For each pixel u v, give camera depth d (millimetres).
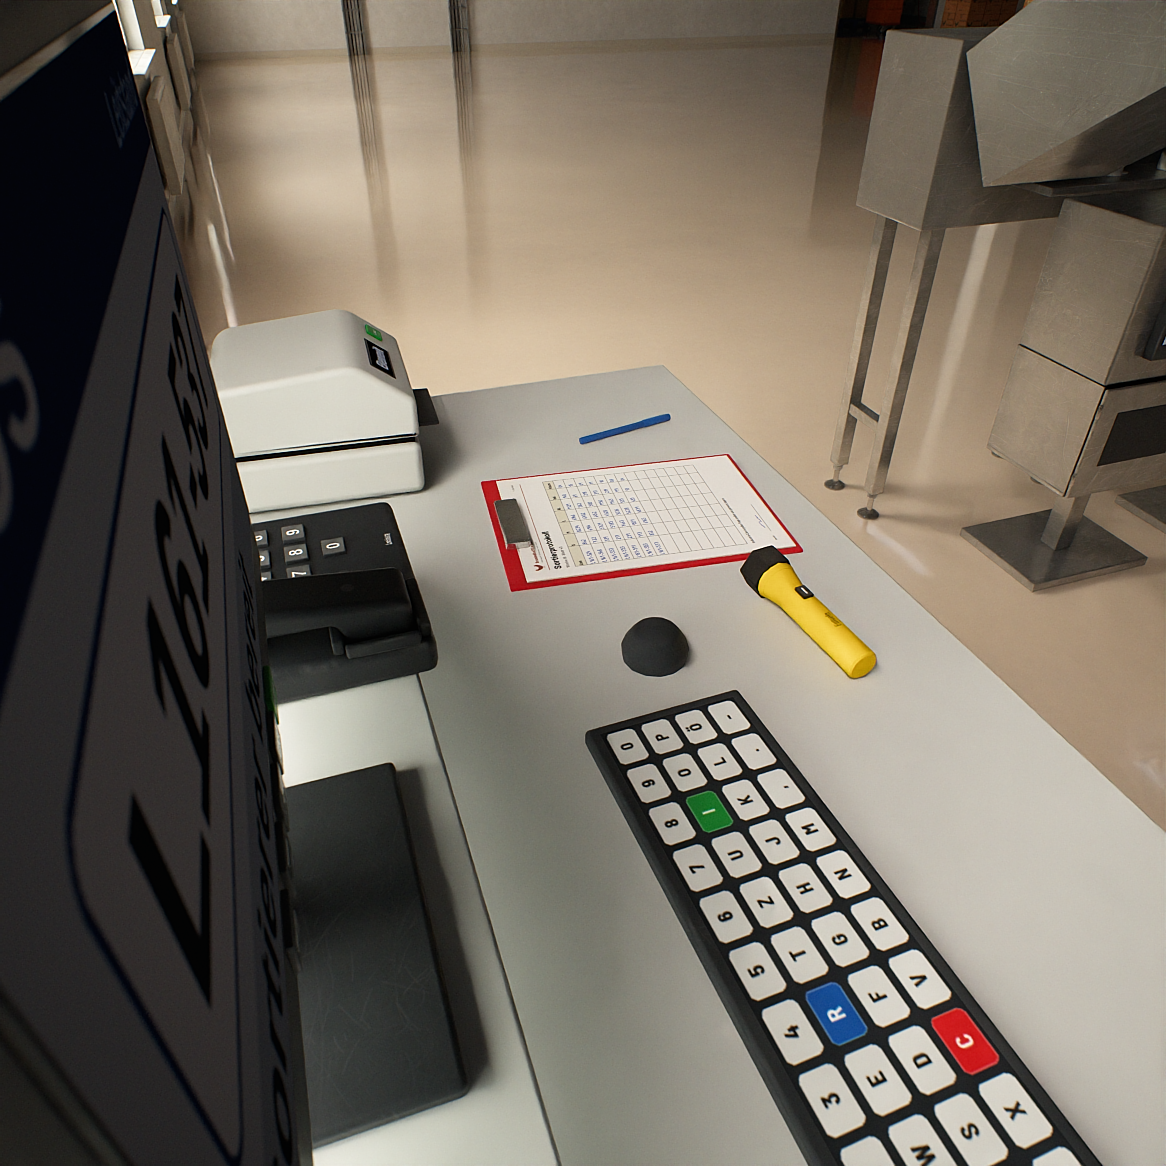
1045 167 1969
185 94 8499
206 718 246
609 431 1144
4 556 119
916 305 2419
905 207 2294
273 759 396
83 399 181
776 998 524
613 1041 520
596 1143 476
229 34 13507
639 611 852
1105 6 1669
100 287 222
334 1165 365
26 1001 98
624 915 587
